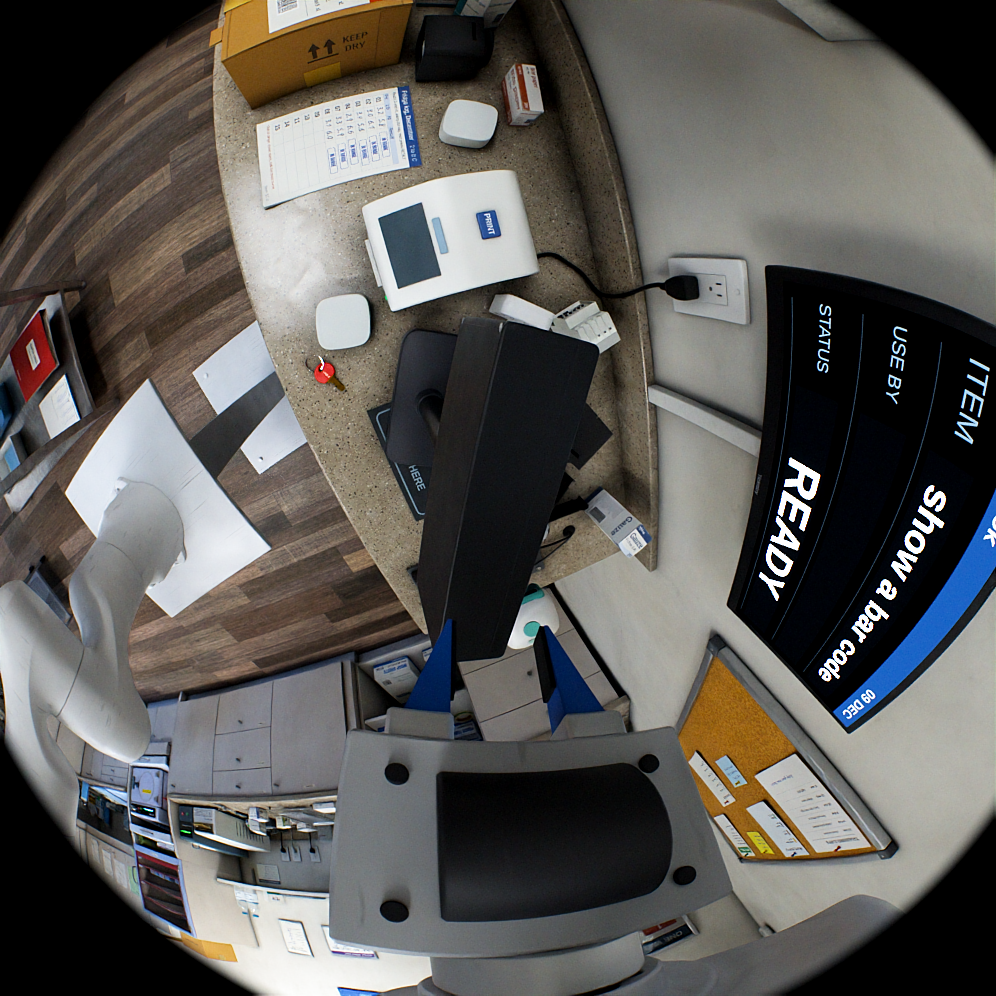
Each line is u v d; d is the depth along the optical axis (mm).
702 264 316
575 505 665
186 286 803
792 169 161
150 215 560
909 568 154
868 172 100
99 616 194
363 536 566
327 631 1746
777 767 419
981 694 84
